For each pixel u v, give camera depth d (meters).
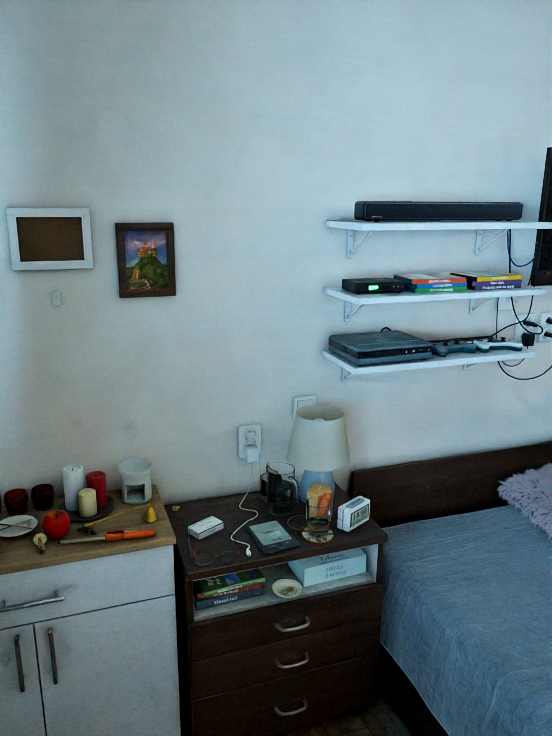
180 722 2.057
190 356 1.941
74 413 1.865
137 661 1.755
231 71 1.760
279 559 1.744
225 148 1.811
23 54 1.579
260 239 1.919
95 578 1.643
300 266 1.987
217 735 1.841
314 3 1.788
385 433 2.273
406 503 2.344
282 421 2.114
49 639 1.602
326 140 1.907
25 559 1.573
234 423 2.054
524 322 2.334
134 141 1.722
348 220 1.988
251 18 1.741
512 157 2.148
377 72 1.905
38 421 1.835
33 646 1.634
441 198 2.096
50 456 1.874
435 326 2.224
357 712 2.103
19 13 1.553
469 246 2.184
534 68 2.086
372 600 1.908
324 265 2.015
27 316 1.747
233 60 1.754
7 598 1.575
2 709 1.651
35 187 1.668
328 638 1.888
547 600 1.869
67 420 1.863
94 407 1.881
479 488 2.451
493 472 2.454
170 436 1.989
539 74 2.098
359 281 1.903
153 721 1.828
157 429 1.968
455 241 2.159
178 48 1.698
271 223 1.917
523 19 2.025
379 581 1.917
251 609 1.782
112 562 1.648
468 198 2.131
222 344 1.967
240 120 1.804
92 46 1.626
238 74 1.769
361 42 1.864
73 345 1.811
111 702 1.761
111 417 1.907
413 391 2.266
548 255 2.162
